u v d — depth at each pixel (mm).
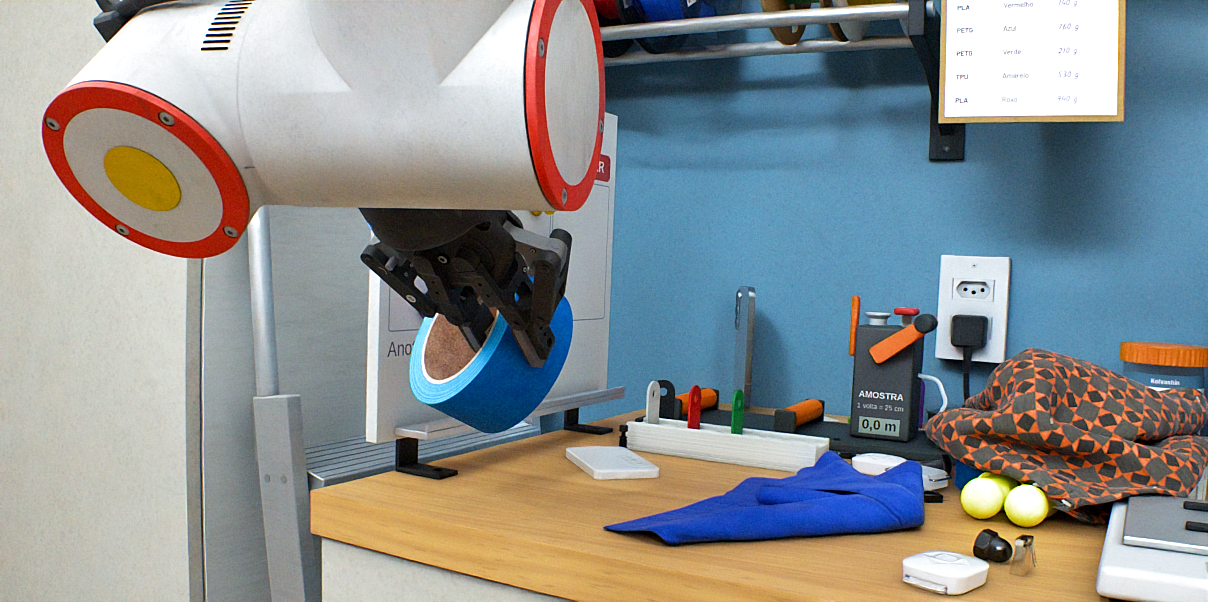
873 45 1010
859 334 905
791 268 1148
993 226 1030
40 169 1003
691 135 1208
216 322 903
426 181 292
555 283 504
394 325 699
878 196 1093
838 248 1119
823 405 1000
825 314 1129
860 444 874
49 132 301
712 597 507
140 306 910
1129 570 458
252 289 898
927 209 1066
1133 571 456
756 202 1168
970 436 671
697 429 859
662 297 1235
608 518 622
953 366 1057
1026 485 622
